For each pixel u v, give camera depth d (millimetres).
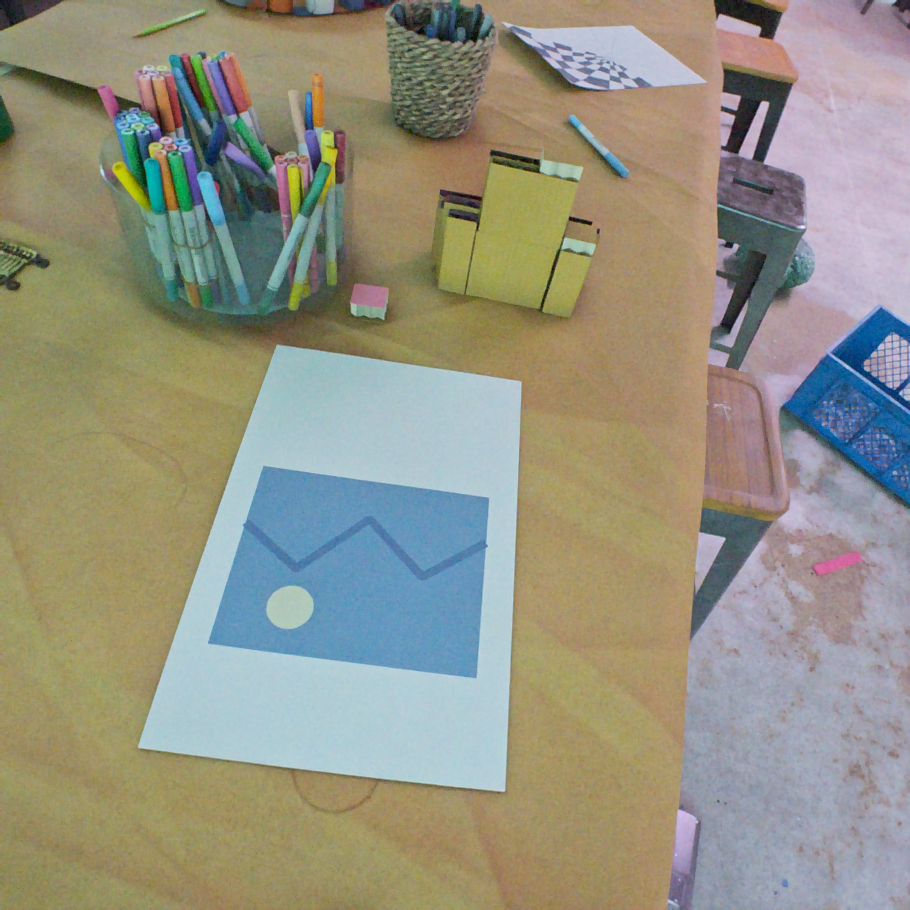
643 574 622
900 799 1405
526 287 798
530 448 691
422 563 595
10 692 482
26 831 432
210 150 669
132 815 448
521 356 770
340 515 612
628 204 999
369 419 682
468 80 959
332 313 768
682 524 674
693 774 1381
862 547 1801
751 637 1591
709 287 932
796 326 2346
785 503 1022
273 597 556
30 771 453
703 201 1047
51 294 725
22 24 1084
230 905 426
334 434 665
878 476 1949
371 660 536
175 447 630
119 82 979
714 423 1104
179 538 576
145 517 583
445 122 1012
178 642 522
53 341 686
